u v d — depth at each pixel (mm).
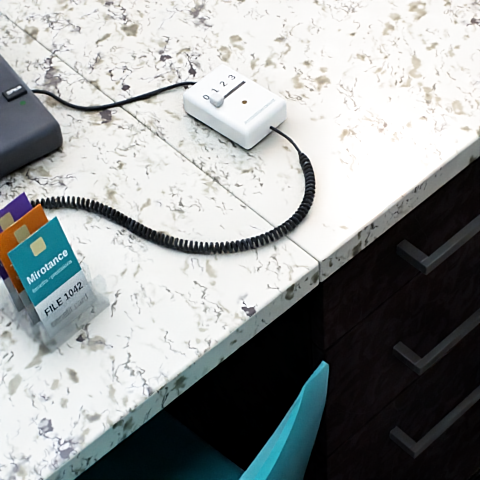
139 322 1102
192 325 1096
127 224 1168
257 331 1120
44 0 1410
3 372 1077
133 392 1054
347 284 1235
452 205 1305
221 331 1090
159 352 1080
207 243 1143
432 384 1507
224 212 1181
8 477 1008
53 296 1083
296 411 922
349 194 1185
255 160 1223
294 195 1189
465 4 1357
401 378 1436
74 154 1245
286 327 1306
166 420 1383
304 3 1376
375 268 1258
